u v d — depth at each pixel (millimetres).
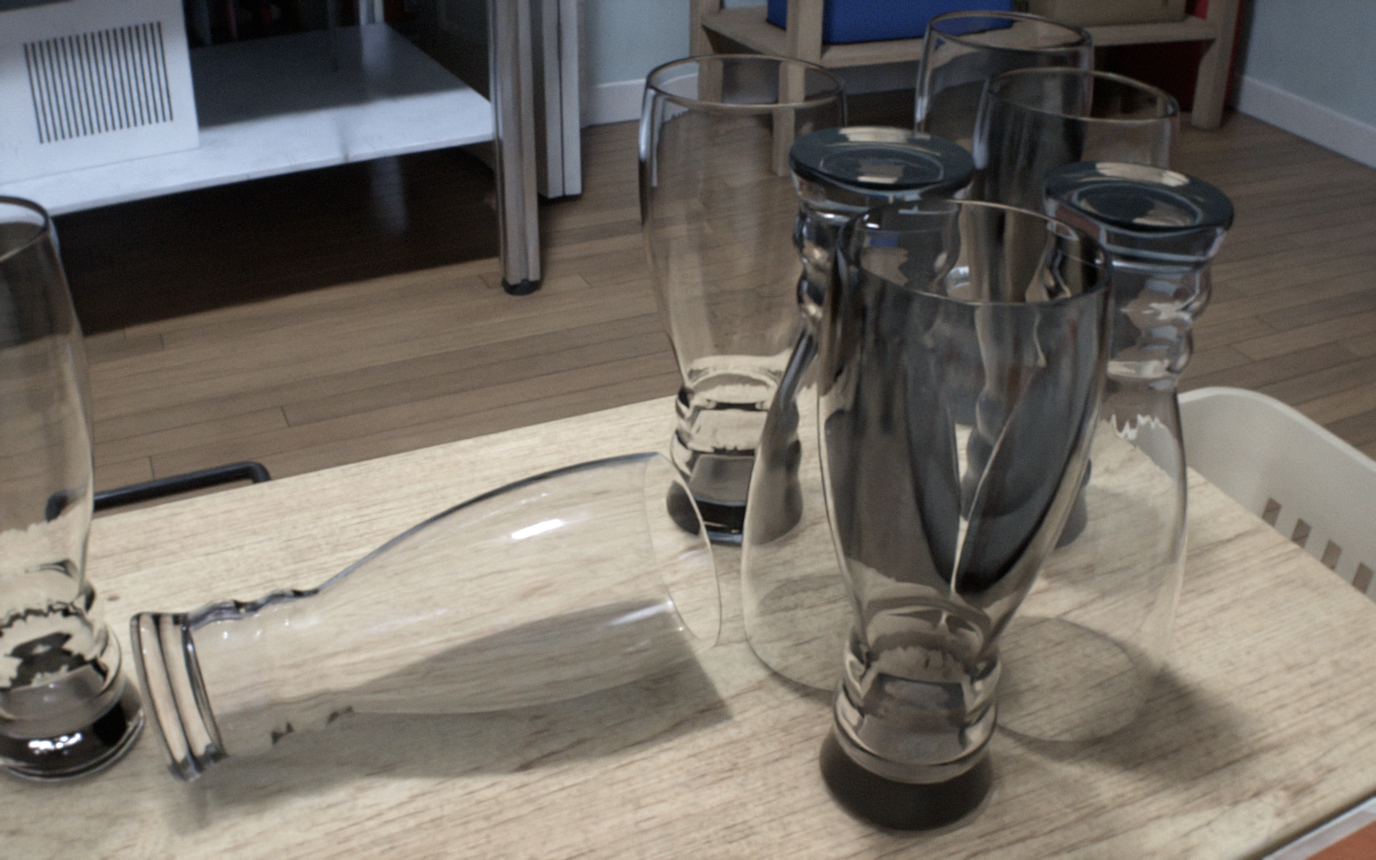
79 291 1949
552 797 459
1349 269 2068
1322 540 1064
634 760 476
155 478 1492
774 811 454
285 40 2333
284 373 1716
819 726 492
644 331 1825
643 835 444
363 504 619
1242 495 1140
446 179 2357
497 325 1839
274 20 2981
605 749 481
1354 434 1598
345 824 445
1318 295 1972
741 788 464
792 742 484
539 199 2267
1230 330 1854
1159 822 445
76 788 454
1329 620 542
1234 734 483
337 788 460
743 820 451
